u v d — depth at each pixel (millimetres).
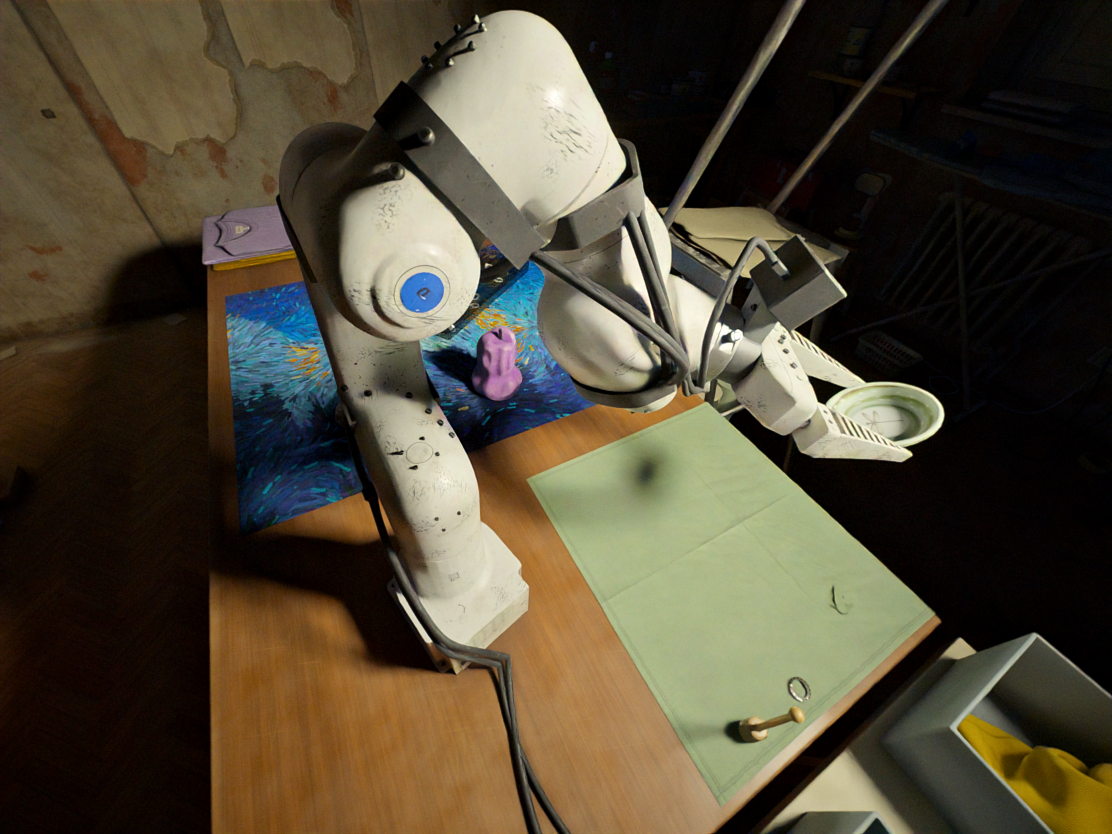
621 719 450
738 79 2693
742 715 457
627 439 718
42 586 1209
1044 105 1661
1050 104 1652
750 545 594
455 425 721
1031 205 1775
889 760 436
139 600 1196
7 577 1221
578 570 559
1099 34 1654
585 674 477
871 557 589
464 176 178
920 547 1428
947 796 395
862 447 365
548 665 481
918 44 1921
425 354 845
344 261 179
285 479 632
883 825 327
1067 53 1734
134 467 1495
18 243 1720
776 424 365
